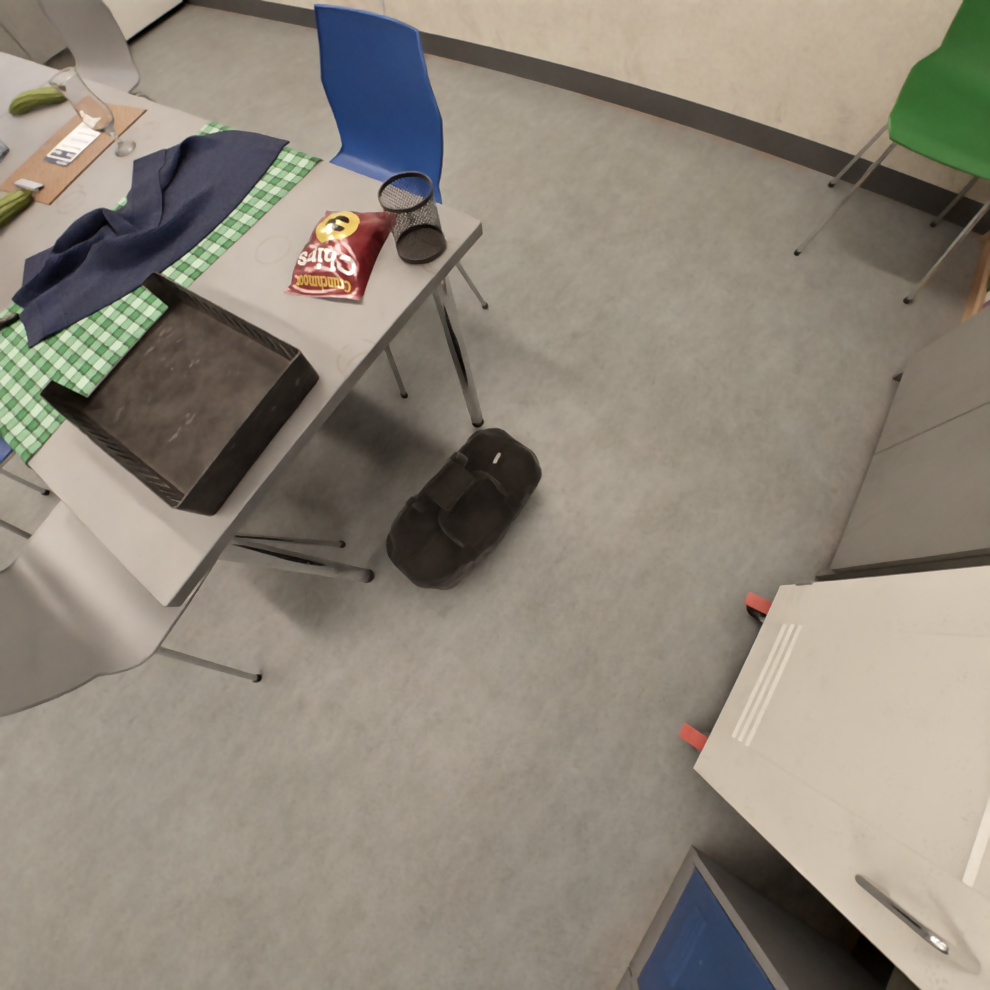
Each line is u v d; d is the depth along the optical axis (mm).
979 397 829
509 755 1031
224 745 1091
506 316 1462
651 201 1587
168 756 1092
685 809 957
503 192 1669
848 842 468
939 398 958
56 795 1078
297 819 1020
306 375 542
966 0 952
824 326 1345
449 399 1374
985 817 355
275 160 744
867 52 1215
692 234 1516
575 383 1353
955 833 372
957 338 1006
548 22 1664
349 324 598
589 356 1381
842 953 801
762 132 1579
